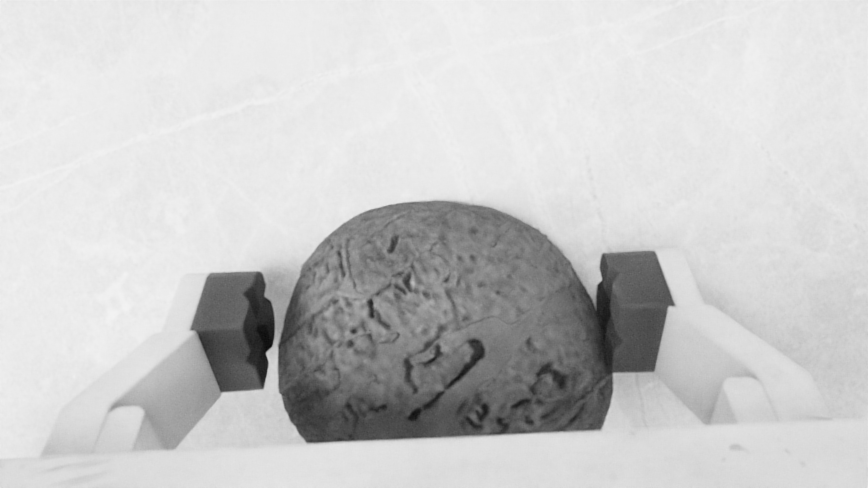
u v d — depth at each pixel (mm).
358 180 154
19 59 152
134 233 155
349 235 140
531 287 134
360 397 132
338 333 133
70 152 154
